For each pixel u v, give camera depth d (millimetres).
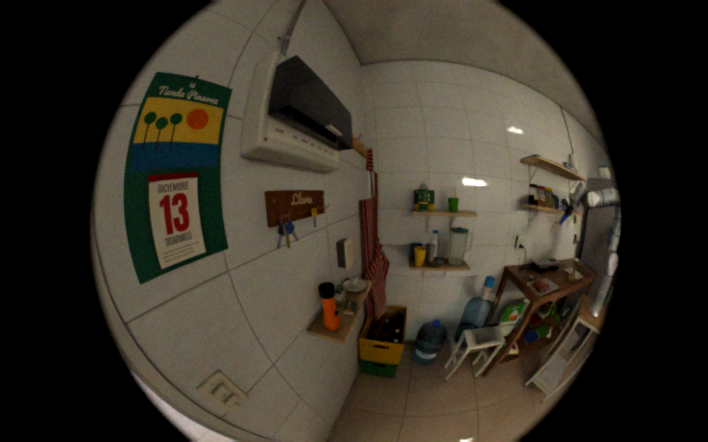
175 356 54
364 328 979
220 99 123
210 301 147
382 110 932
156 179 65
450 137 833
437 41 434
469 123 753
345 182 664
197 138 113
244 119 177
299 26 183
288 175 326
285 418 191
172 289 90
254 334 216
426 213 831
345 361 690
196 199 129
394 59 750
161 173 73
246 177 219
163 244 83
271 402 183
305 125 263
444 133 840
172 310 81
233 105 153
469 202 888
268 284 273
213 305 151
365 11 271
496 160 744
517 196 729
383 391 774
